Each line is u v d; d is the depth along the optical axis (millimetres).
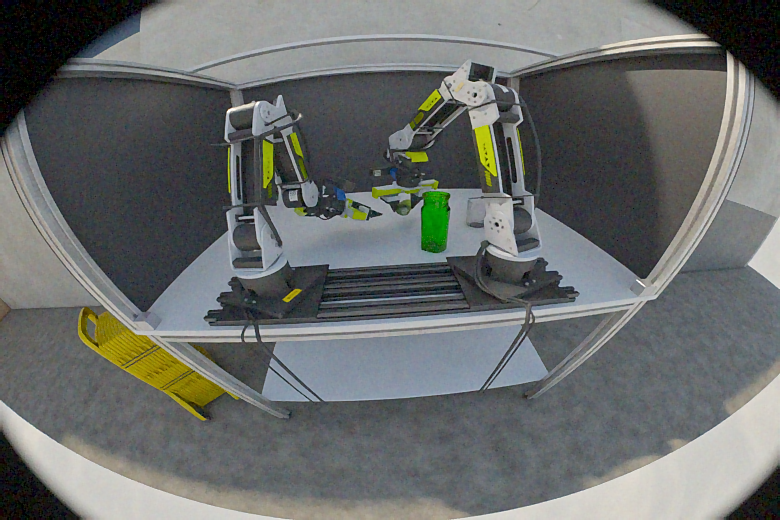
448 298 440
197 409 921
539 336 1399
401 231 749
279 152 437
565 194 758
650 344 1242
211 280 561
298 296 428
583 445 805
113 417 821
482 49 675
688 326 1315
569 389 1075
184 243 614
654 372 1065
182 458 734
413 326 443
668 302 1560
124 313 364
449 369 1010
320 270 518
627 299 456
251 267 384
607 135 490
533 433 902
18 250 985
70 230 239
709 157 252
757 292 1531
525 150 915
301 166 455
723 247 1679
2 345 955
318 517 596
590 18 425
